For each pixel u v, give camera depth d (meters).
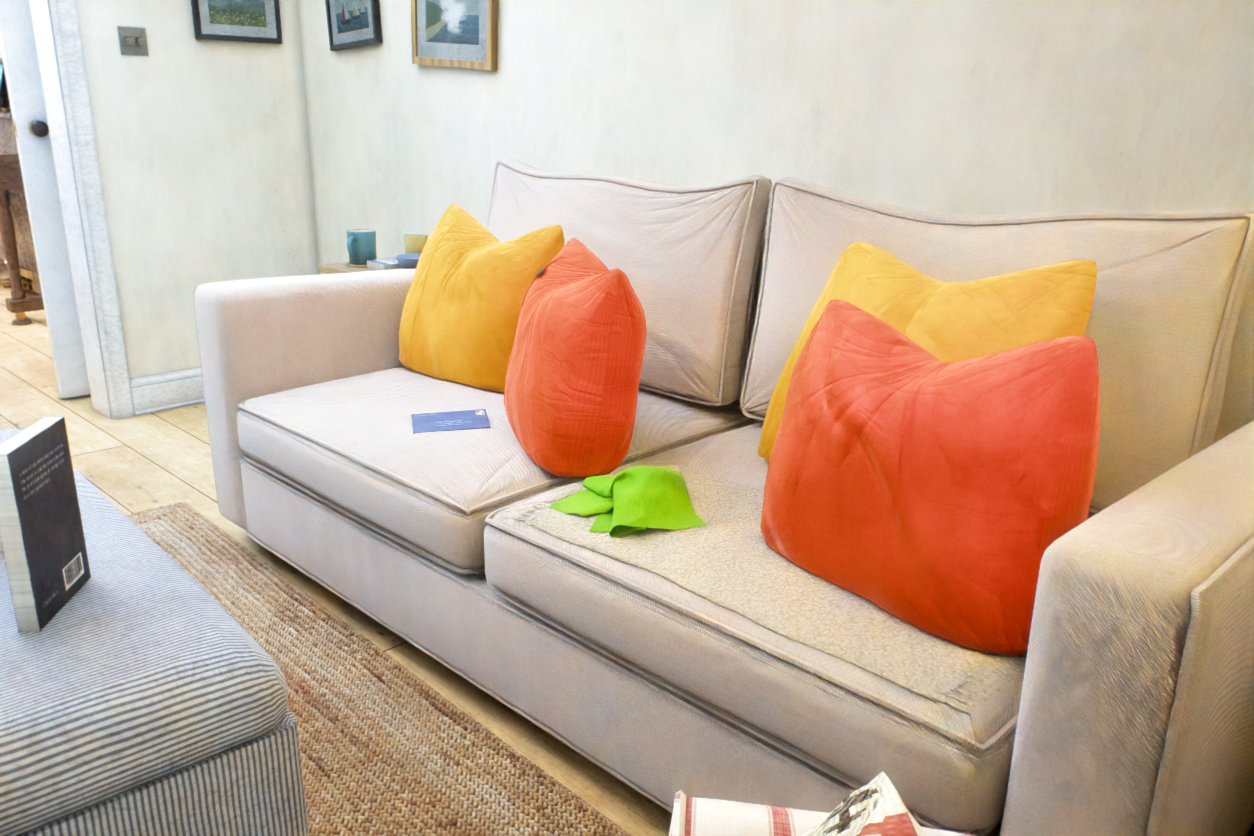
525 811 1.497
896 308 1.574
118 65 3.160
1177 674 0.880
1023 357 1.135
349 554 1.953
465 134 3.002
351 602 1.996
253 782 1.034
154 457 3.009
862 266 1.682
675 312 2.094
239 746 1.021
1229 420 1.527
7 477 0.997
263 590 2.179
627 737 1.444
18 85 3.268
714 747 1.318
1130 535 0.941
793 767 1.229
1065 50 1.755
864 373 1.250
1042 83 1.794
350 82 3.387
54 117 3.150
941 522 1.155
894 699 1.109
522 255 2.148
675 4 2.341
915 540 1.178
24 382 3.805
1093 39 1.719
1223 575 0.885
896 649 1.172
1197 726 0.922
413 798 1.524
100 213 3.197
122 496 2.705
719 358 2.059
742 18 2.218
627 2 2.444
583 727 1.518
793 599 1.278
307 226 3.736
